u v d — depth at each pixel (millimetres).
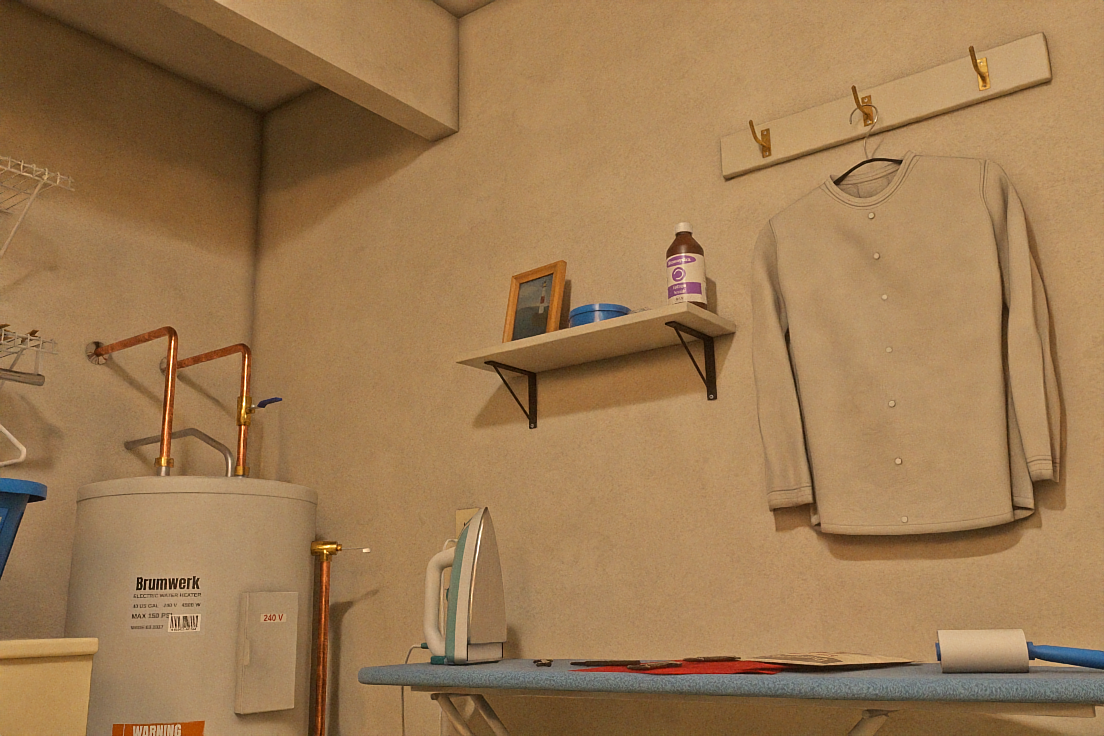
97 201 2545
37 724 1504
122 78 2662
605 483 2035
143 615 1961
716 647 1823
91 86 2585
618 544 1990
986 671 1276
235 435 2761
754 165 1940
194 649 1961
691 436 1934
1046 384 1524
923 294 1652
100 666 1954
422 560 2302
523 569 2121
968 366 1592
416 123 2444
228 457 2227
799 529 1769
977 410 1565
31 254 2385
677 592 1891
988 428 1550
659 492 1955
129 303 2569
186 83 2824
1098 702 1147
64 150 2496
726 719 1786
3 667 1479
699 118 2060
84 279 2482
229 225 2862
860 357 1695
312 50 2132
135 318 2576
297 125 2914
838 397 1719
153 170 2691
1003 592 1552
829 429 1708
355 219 2675
